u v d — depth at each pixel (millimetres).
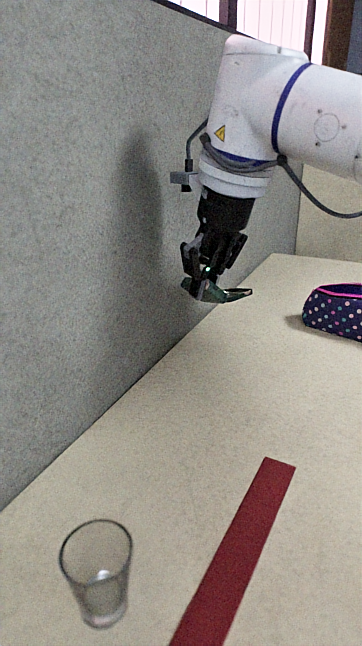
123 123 568
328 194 1545
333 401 656
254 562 421
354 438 581
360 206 1514
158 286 734
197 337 853
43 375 514
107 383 644
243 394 677
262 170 548
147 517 472
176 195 735
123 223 608
